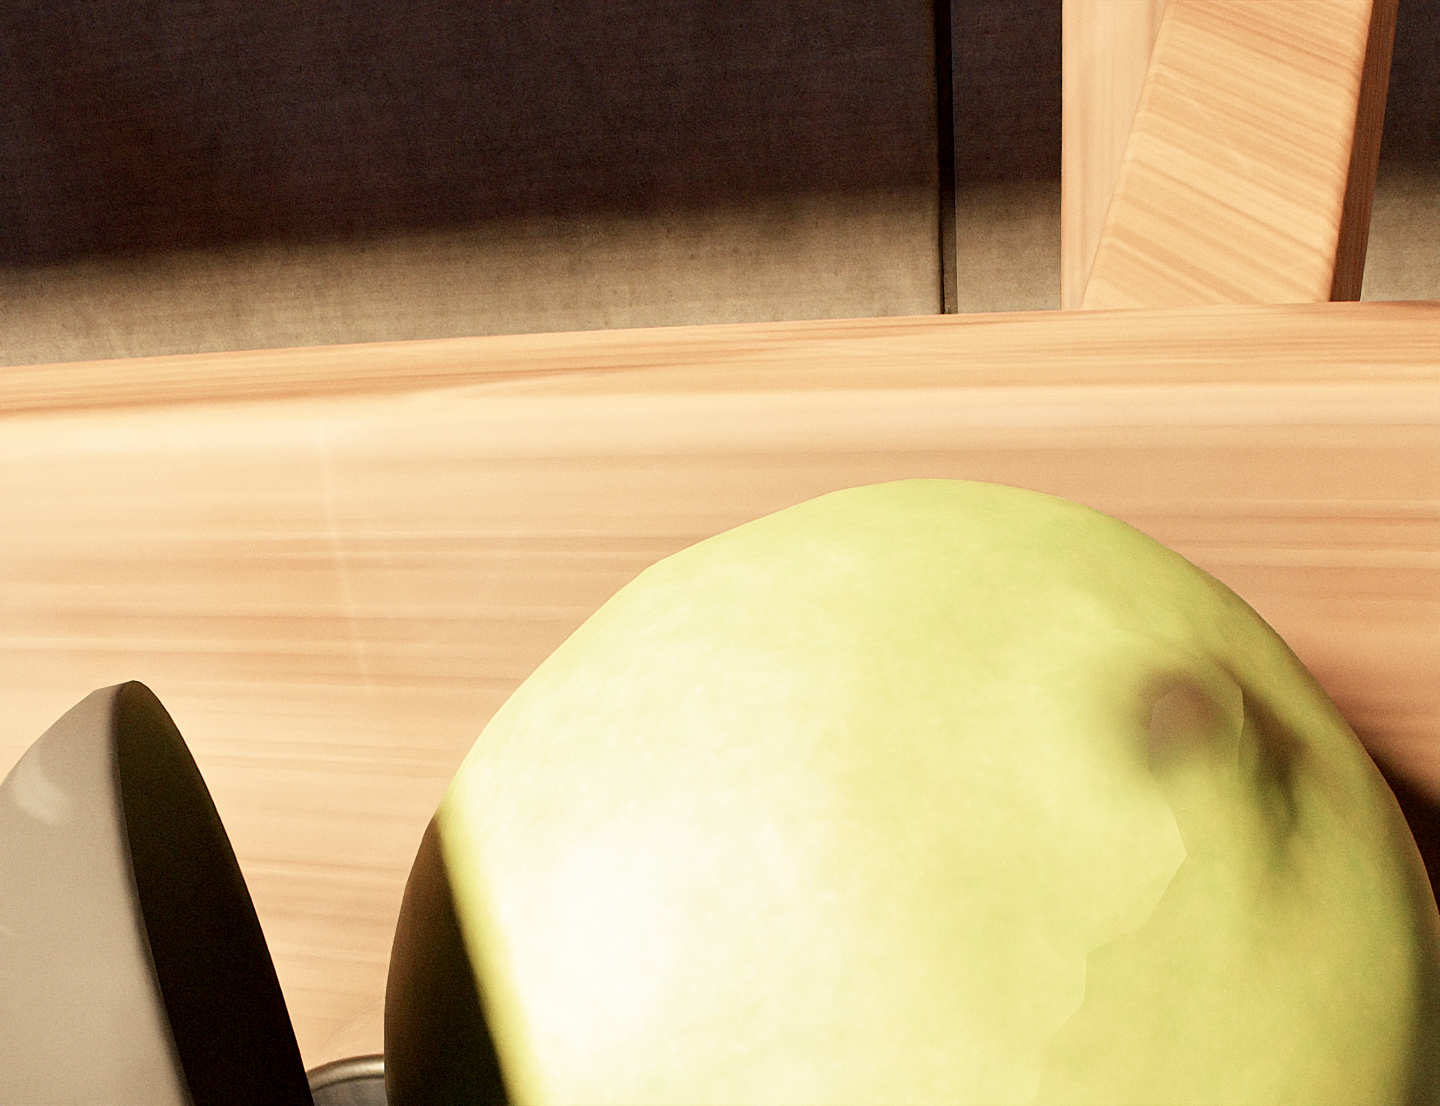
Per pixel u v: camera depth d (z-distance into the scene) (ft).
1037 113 2.412
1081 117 1.285
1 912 0.234
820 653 0.258
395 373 0.476
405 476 0.440
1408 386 0.351
